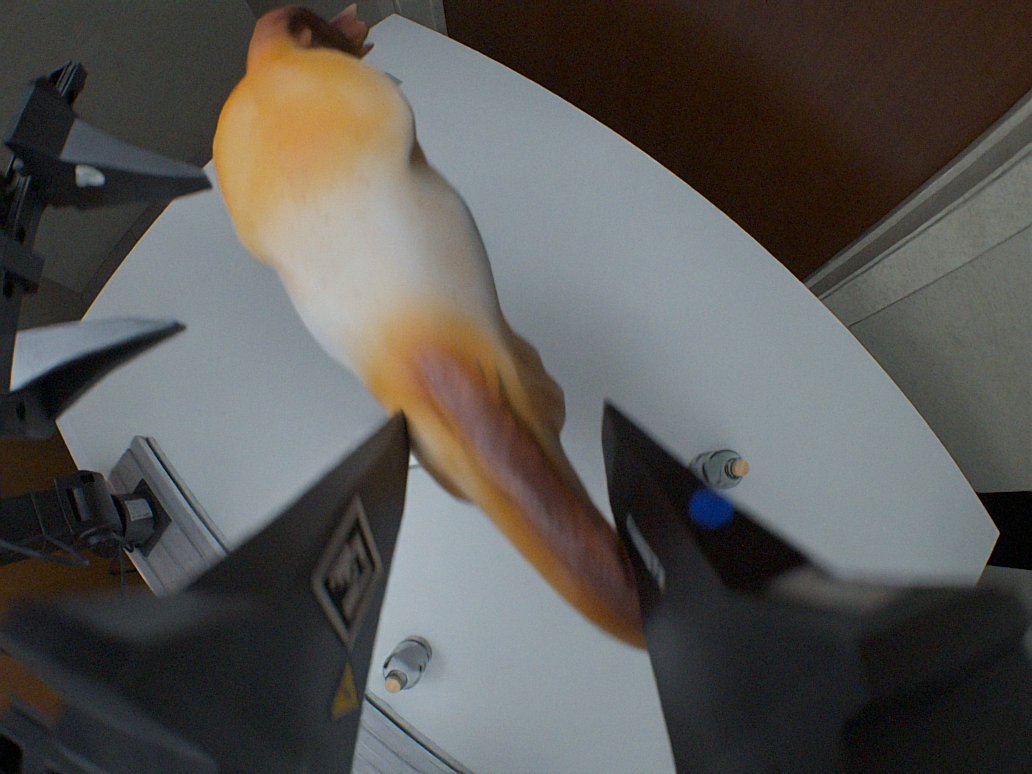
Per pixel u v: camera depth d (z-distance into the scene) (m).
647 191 0.555
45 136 0.084
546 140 0.570
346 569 0.071
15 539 0.254
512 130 0.574
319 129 0.081
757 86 0.508
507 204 0.556
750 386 0.514
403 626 0.483
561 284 0.538
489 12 0.736
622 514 0.089
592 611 0.087
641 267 0.539
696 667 0.058
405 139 0.088
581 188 0.557
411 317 0.096
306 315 0.102
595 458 0.507
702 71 0.556
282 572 0.056
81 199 0.121
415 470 0.509
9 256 0.091
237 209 0.087
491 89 0.588
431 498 0.504
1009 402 0.398
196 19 1.022
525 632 0.479
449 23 0.841
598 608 0.086
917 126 0.359
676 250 0.541
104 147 0.099
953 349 0.447
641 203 0.552
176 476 0.504
